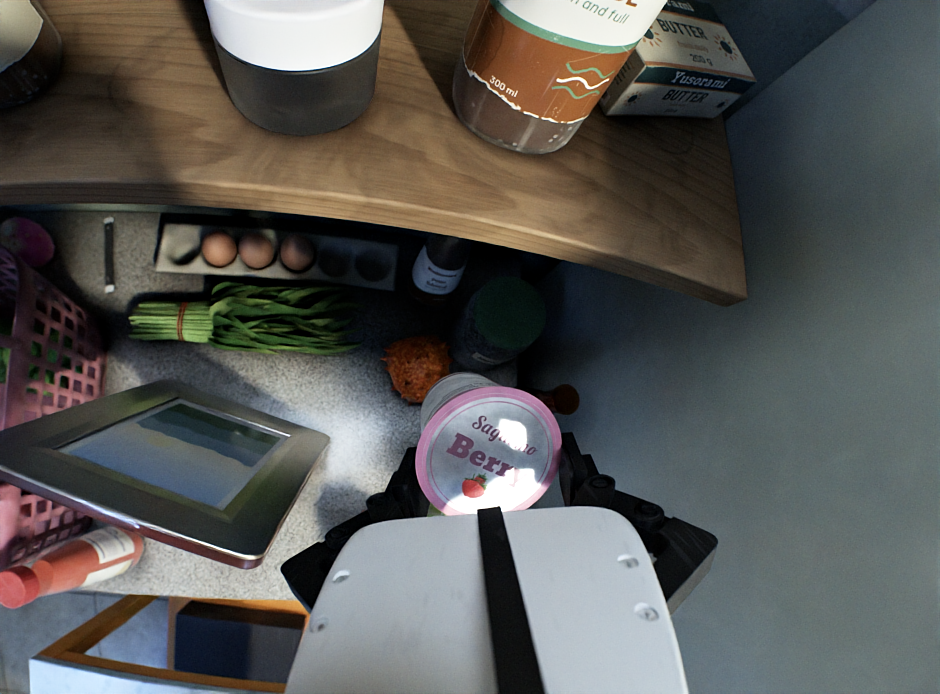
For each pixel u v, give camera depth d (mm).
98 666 461
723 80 159
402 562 113
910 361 138
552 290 510
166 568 431
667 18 145
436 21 149
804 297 191
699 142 194
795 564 192
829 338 178
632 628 82
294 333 432
